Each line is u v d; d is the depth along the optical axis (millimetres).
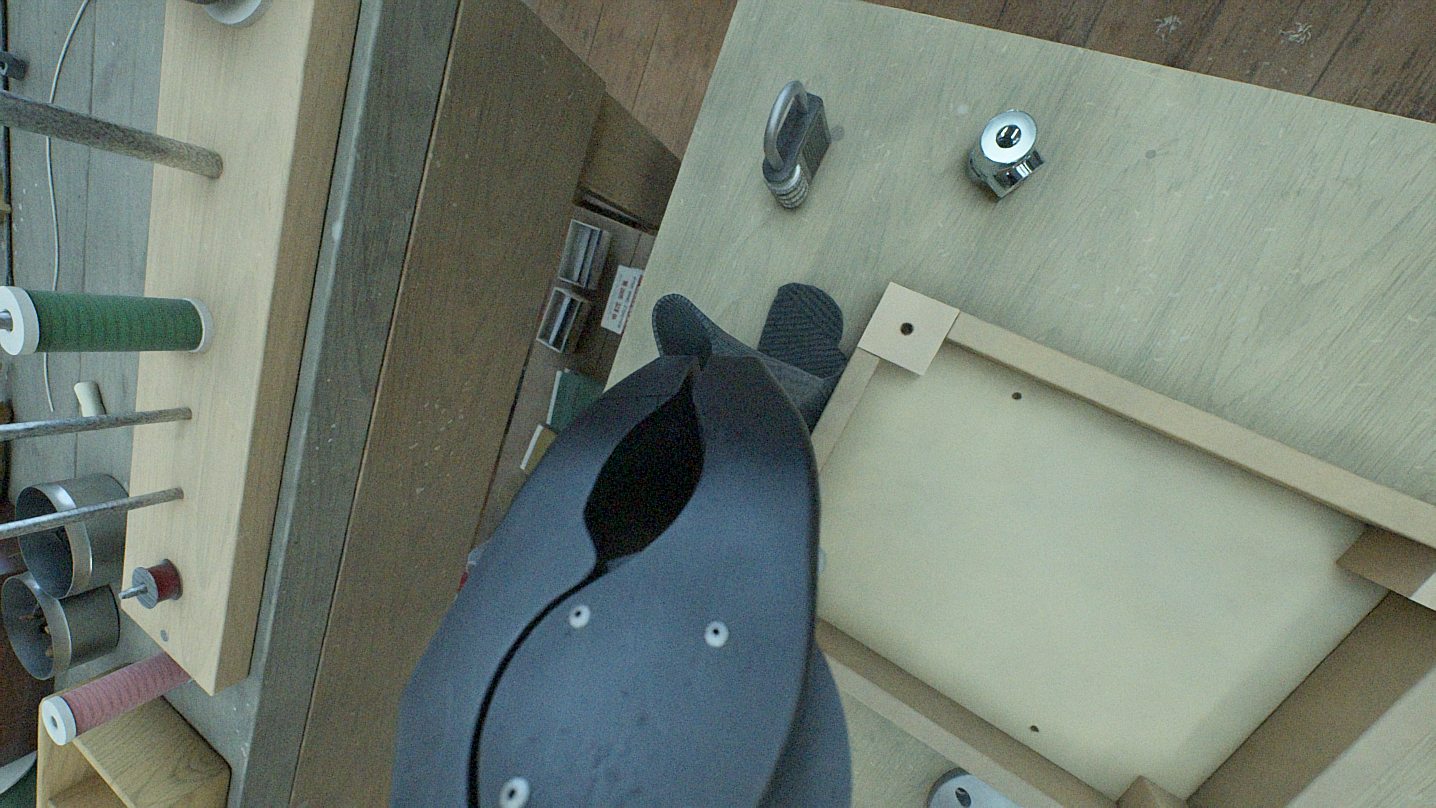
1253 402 316
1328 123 289
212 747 321
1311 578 307
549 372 963
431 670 74
